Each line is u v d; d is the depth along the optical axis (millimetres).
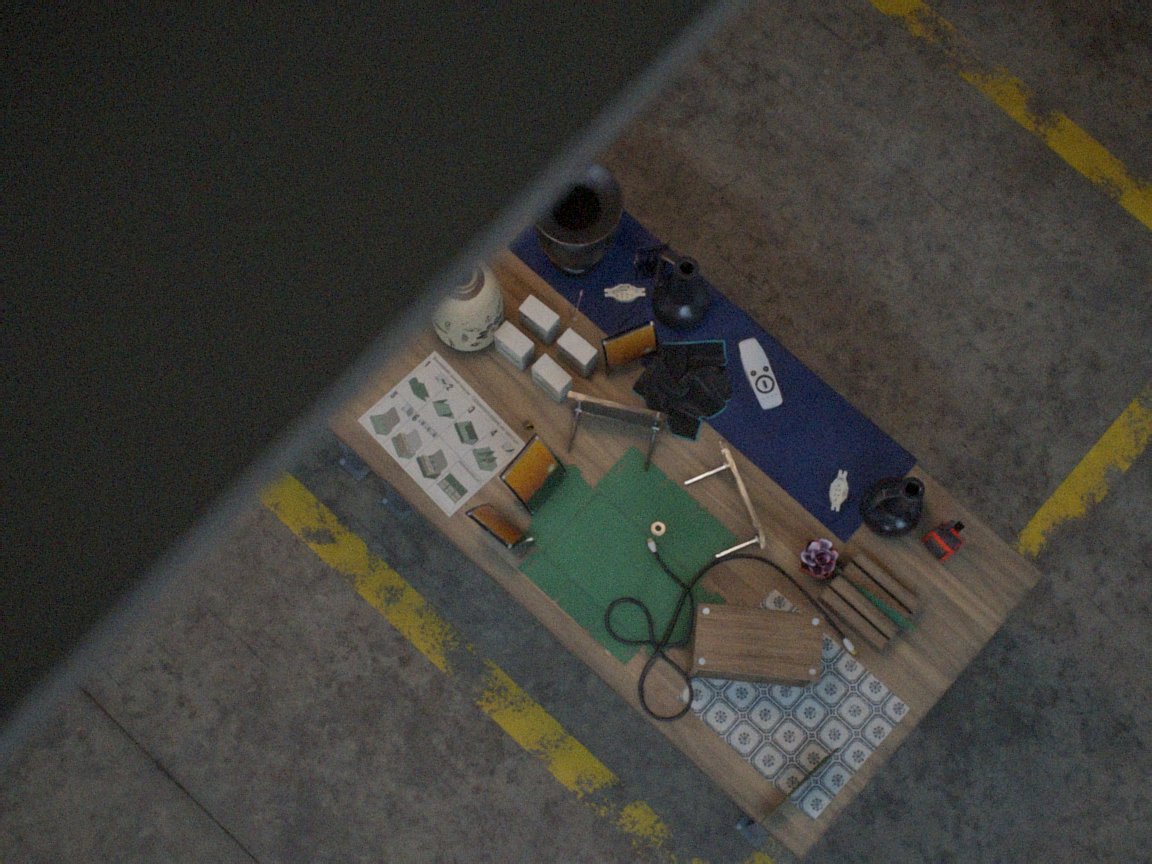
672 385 3633
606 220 3454
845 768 3478
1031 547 4446
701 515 3601
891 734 3496
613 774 4297
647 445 3640
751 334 3695
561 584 3564
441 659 4364
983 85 4764
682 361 3665
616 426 3650
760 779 3473
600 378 3676
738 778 3473
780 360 3681
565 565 3573
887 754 3487
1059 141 4725
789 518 3604
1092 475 4494
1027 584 3574
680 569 3573
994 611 3560
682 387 3646
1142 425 4528
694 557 3580
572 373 3678
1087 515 4468
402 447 3635
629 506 3605
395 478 3619
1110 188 4692
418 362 3681
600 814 4273
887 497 3361
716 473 3627
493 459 3630
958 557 3587
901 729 3499
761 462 3632
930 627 3551
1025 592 3570
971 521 3606
